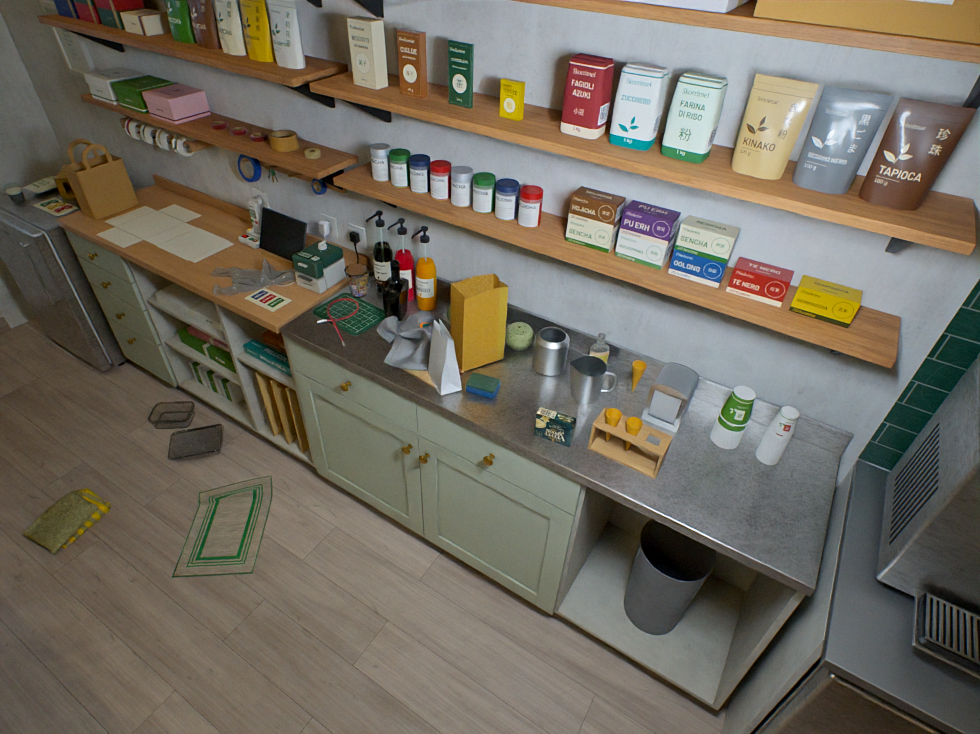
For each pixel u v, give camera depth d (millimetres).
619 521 2342
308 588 2227
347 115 1995
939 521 1161
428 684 1977
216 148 2497
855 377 1526
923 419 1489
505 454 1717
